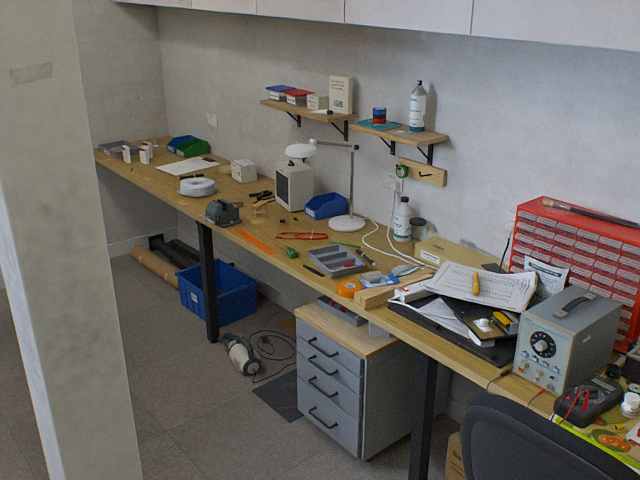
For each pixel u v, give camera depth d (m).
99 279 1.036
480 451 1.435
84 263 1.010
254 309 3.467
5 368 3.002
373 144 2.628
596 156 1.880
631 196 1.828
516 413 1.300
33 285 0.968
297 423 2.639
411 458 2.122
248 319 3.420
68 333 1.031
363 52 2.535
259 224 2.707
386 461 2.436
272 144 3.219
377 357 2.195
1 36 0.834
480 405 1.397
